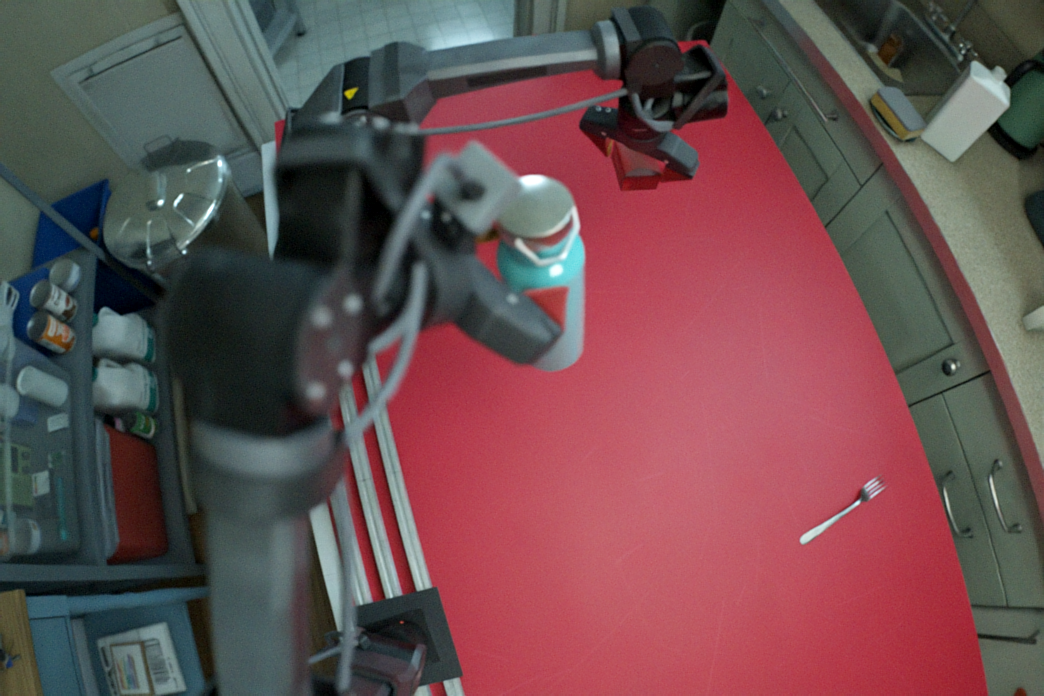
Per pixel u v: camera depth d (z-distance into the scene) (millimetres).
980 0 860
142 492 1270
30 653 613
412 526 709
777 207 904
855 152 916
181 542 1332
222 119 1440
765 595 701
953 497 865
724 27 1171
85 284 1139
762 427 778
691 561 718
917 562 710
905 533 725
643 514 738
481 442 767
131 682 1084
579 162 921
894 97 782
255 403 171
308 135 191
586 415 781
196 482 177
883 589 699
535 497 744
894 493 746
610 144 668
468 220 265
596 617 694
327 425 200
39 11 850
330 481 201
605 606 698
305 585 215
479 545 723
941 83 869
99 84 1126
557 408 784
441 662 648
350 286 191
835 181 1005
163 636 1141
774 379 802
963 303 736
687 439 772
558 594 703
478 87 445
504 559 717
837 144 959
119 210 1202
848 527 730
